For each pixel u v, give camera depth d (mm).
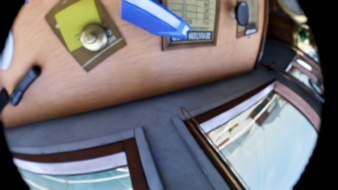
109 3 156
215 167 147
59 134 192
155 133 219
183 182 135
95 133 212
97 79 232
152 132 222
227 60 380
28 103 163
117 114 267
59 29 135
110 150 175
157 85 314
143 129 228
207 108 273
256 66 492
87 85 229
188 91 364
